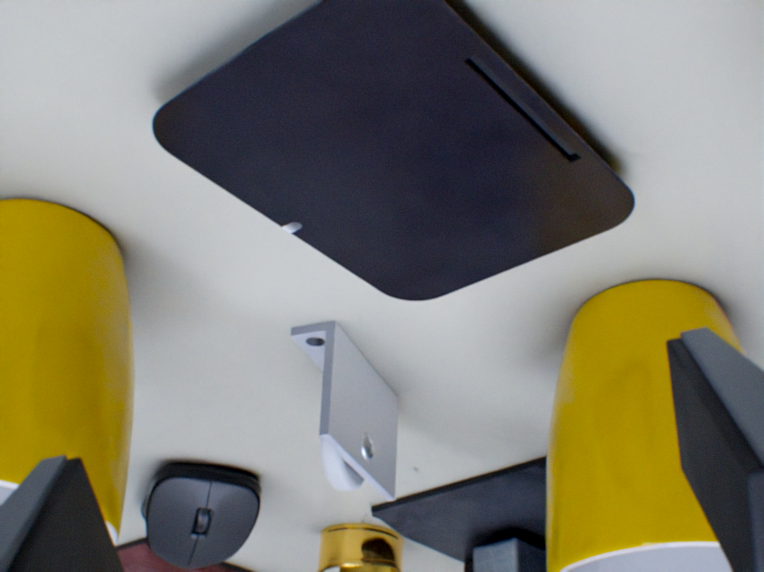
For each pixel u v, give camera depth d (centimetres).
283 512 62.0
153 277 39.4
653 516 32.3
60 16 27.9
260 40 27.9
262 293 40.1
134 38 28.5
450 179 31.3
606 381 35.8
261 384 47.0
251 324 42.3
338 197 32.2
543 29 27.8
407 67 27.2
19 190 34.8
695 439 11.9
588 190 31.5
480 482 55.5
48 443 29.9
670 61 28.7
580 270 38.1
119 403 33.2
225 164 30.9
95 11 27.7
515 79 27.5
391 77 27.5
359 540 62.5
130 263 38.5
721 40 27.9
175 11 27.6
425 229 33.6
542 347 43.3
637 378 35.2
